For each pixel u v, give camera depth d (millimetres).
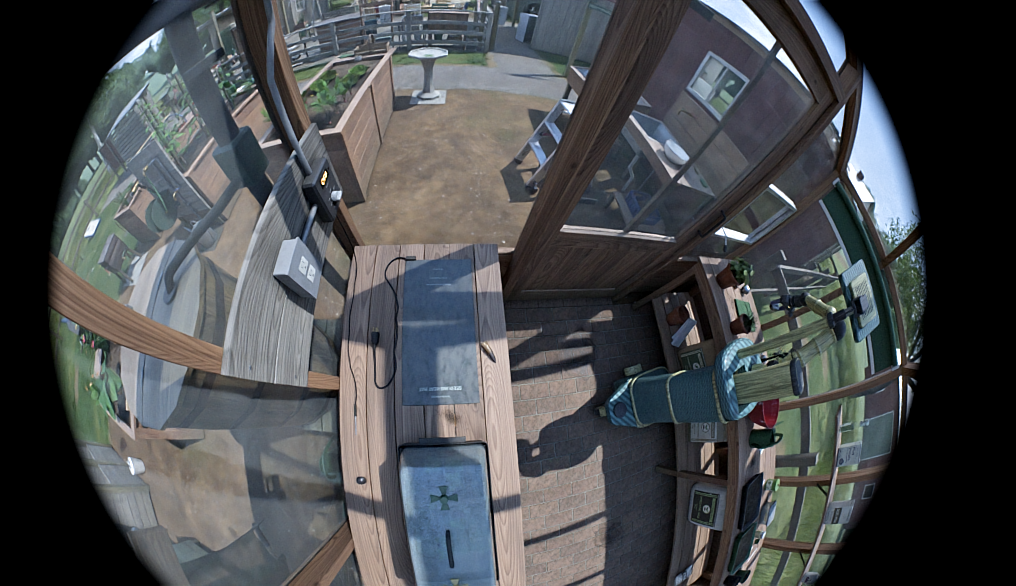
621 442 1471
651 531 1167
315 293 517
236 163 356
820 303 480
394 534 546
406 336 813
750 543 440
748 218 1690
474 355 820
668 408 1052
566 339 1727
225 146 311
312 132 482
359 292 852
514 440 730
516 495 655
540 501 1268
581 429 1489
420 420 719
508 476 680
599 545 1131
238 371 279
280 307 426
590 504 1273
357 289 855
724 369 728
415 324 833
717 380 748
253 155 393
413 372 771
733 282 1022
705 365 1252
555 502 1270
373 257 912
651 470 1392
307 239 538
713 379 790
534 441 1430
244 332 308
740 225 1819
